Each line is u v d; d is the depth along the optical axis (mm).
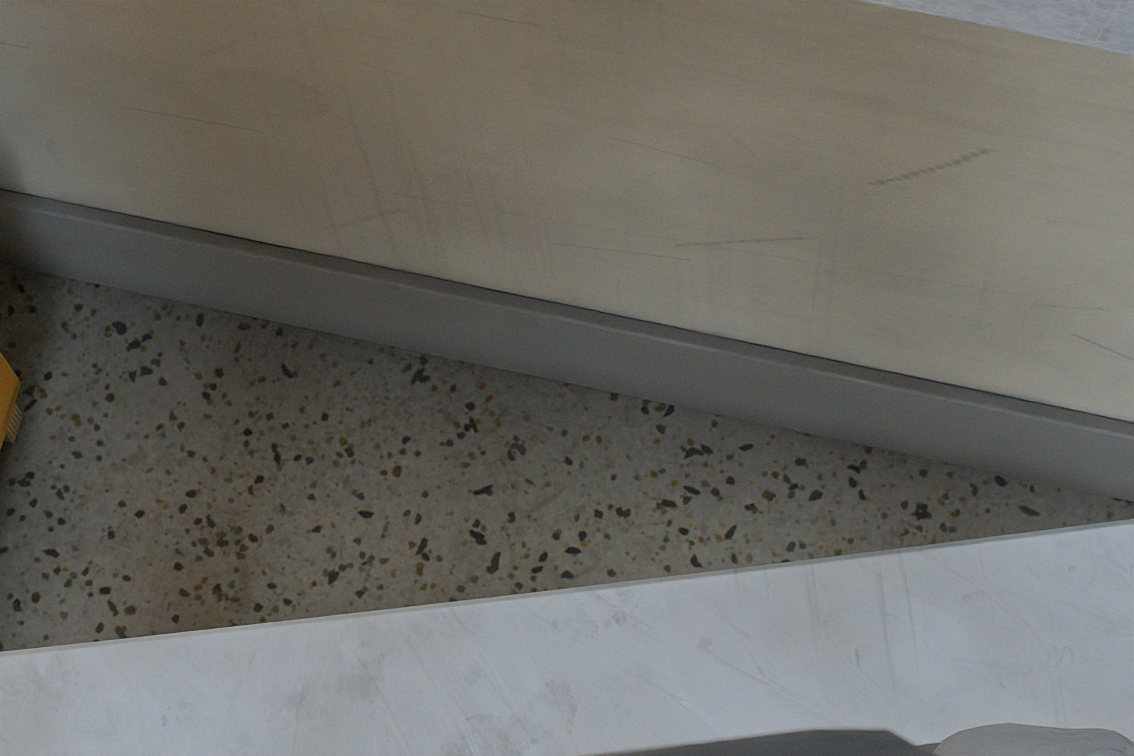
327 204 1375
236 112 1291
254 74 1244
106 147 1373
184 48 1235
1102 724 577
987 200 1182
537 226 1336
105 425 1525
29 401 1532
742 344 1414
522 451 1507
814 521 1485
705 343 1415
